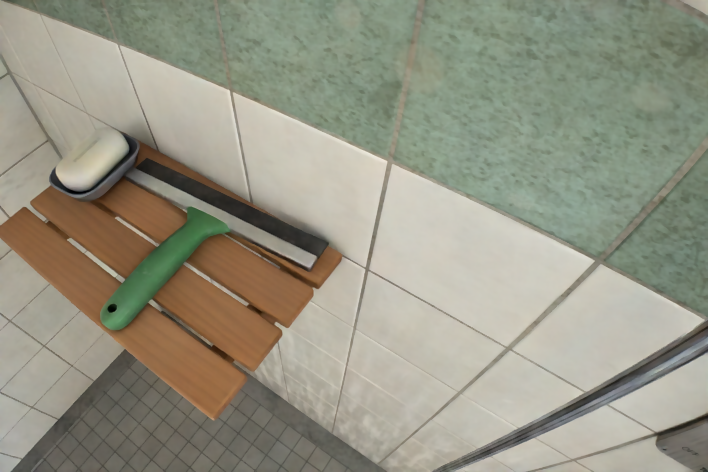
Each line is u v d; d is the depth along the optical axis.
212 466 1.159
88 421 1.224
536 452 0.506
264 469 1.156
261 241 0.417
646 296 0.251
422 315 0.434
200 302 0.393
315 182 0.378
